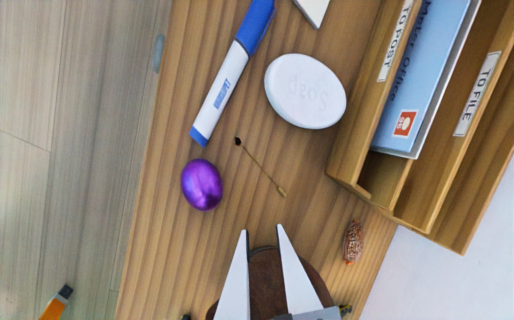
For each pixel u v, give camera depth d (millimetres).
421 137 279
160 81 268
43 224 874
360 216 425
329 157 366
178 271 339
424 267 414
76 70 784
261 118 317
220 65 283
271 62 302
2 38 708
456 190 353
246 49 274
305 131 344
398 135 290
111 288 1022
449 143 320
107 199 921
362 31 330
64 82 782
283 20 292
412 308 420
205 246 342
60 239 906
